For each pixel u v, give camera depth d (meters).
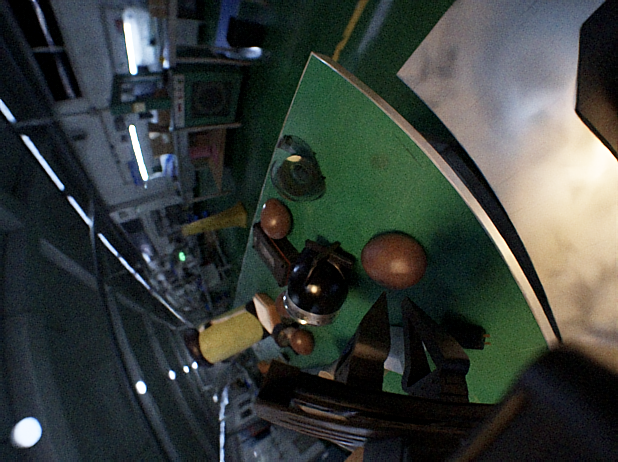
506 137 0.182
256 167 2.217
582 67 0.095
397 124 0.187
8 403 0.847
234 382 6.158
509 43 0.136
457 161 0.598
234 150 2.606
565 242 0.159
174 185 5.327
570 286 0.161
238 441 6.553
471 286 0.177
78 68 1.990
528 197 0.183
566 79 0.112
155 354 5.776
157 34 2.049
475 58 0.170
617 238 0.115
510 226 0.521
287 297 0.307
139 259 7.240
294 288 0.283
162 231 6.646
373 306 0.139
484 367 0.179
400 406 0.082
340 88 0.222
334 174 0.282
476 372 0.188
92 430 1.625
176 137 1.799
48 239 1.989
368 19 0.751
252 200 2.580
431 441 0.056
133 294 6.265
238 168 2.663
